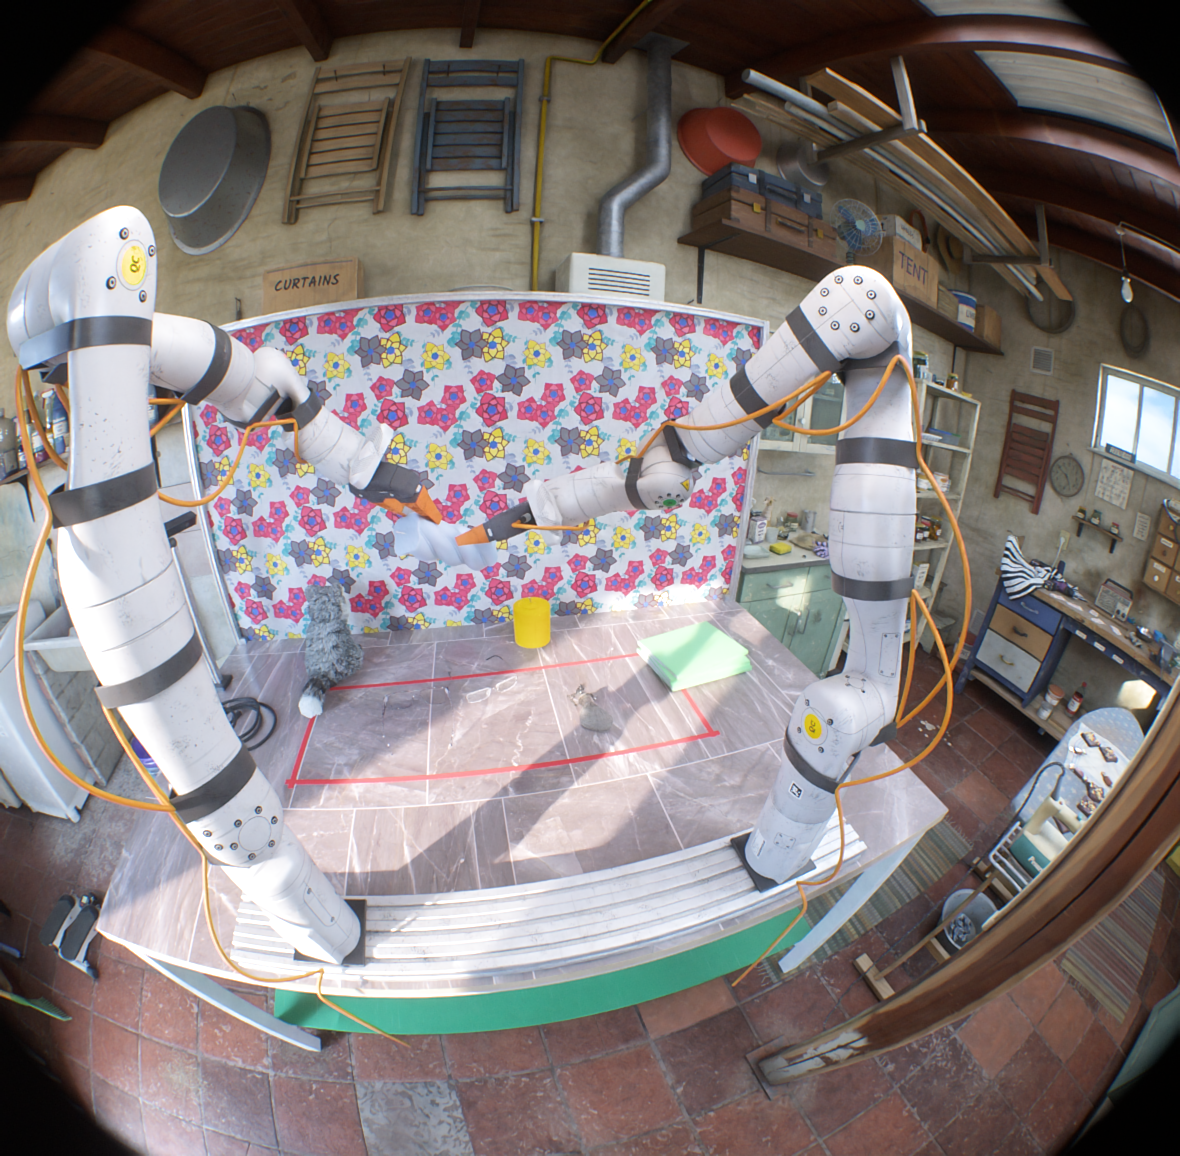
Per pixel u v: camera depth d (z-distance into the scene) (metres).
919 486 2.186
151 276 0.140
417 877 0.549
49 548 1.040
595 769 0.783
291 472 0.931
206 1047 0.456
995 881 1.063
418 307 0.863
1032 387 1.835
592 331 0.990
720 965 0.902
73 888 0.636
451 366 0.943
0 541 0.854
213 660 0.848
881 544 0.362
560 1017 0.772
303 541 1.008
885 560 0.364
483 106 1.047
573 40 0.965
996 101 0.465
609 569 1.275
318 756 0.738
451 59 0.900
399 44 0.784
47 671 0.944
